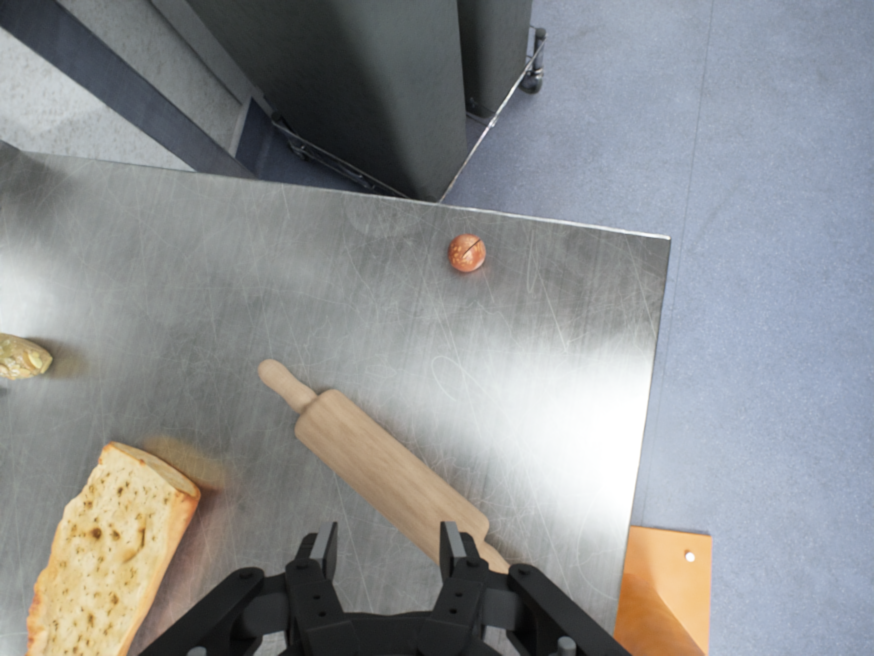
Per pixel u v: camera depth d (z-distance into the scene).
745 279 1.164
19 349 0.357
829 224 1.154
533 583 0.163
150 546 0.313
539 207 1.266
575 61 1.312
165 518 0.315
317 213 0.368
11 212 0.411
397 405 0.337
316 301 0.357
